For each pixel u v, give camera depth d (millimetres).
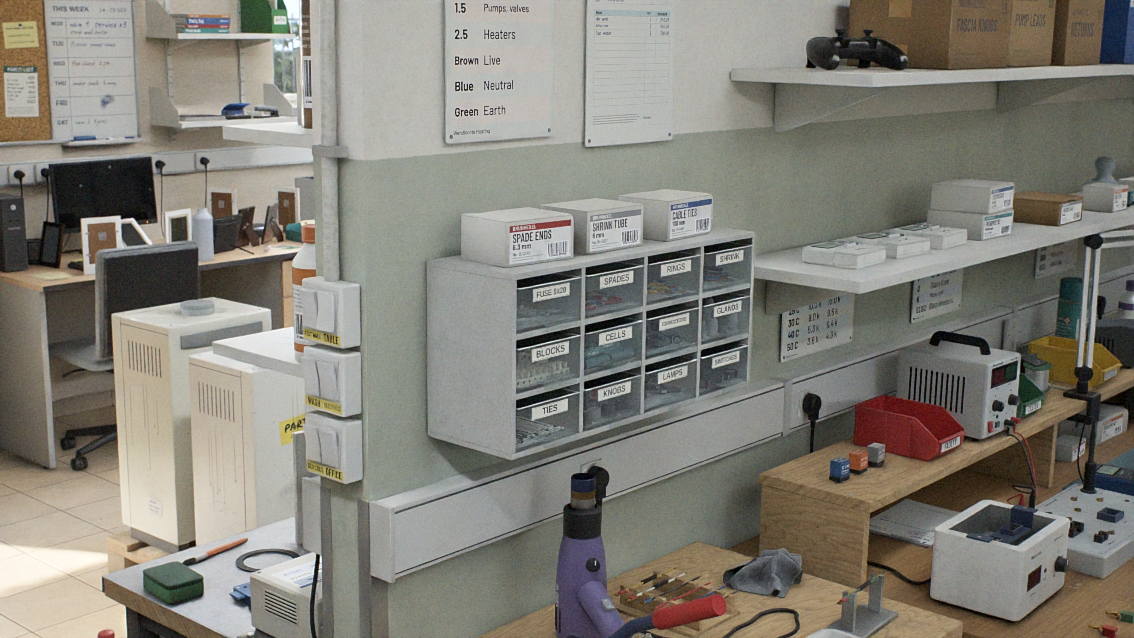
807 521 2388
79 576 4592
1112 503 2682
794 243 2565
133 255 5455
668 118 2224
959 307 3090
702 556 2385
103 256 5397
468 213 1882
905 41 2459
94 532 4983
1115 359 3114
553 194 2059
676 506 2407
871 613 2145
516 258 1833
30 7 6019
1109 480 2844
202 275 6770
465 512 1959
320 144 1815
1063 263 3485
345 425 1838
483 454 2028
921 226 2658
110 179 6176
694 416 2339
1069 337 3206
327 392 1838
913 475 2442
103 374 6548
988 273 3190
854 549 2334
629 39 2125
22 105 6055
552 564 2181
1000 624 2230
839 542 2352
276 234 6558
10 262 5707
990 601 2236
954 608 2288
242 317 4409
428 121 1855
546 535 2160
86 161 6081
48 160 6153
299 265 1960
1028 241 2685
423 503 1895
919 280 2932
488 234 1839
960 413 2650
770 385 2511
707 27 2276
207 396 4095
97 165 6122
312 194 7008
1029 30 2646
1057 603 2314
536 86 1989
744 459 2545
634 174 2192
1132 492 2823
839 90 2357
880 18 2485
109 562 4558
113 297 5438
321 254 1866
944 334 2721
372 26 1762
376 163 1799
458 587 2029
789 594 2232
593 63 2072
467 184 1925
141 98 6487
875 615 2138
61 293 6249
